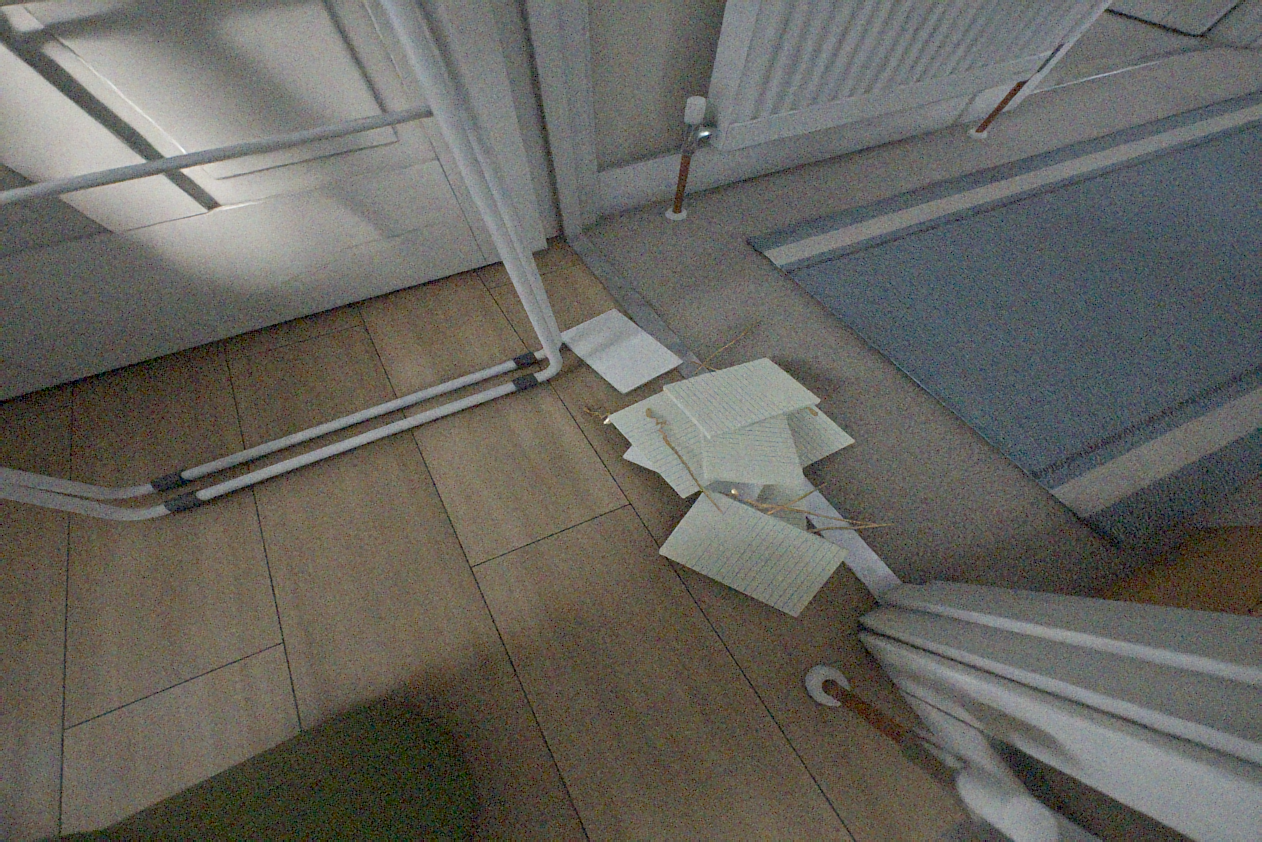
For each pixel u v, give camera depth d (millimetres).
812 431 515
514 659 402
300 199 464
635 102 585
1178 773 177
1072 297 631
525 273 403
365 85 397
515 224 380
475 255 640
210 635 413
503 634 413
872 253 679
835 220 722
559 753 366
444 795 308
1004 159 826
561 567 444
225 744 370
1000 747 297
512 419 535
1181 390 543
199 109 366
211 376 571
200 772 361
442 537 461
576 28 448
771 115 593
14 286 430
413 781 293
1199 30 1091
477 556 450
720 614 421
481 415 538
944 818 344
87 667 400
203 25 323
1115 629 233
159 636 413
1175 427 516
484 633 413
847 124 767
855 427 527
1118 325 602
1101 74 1001
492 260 663
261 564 447
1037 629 268
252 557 451
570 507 477
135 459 509
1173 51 1063
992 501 478
